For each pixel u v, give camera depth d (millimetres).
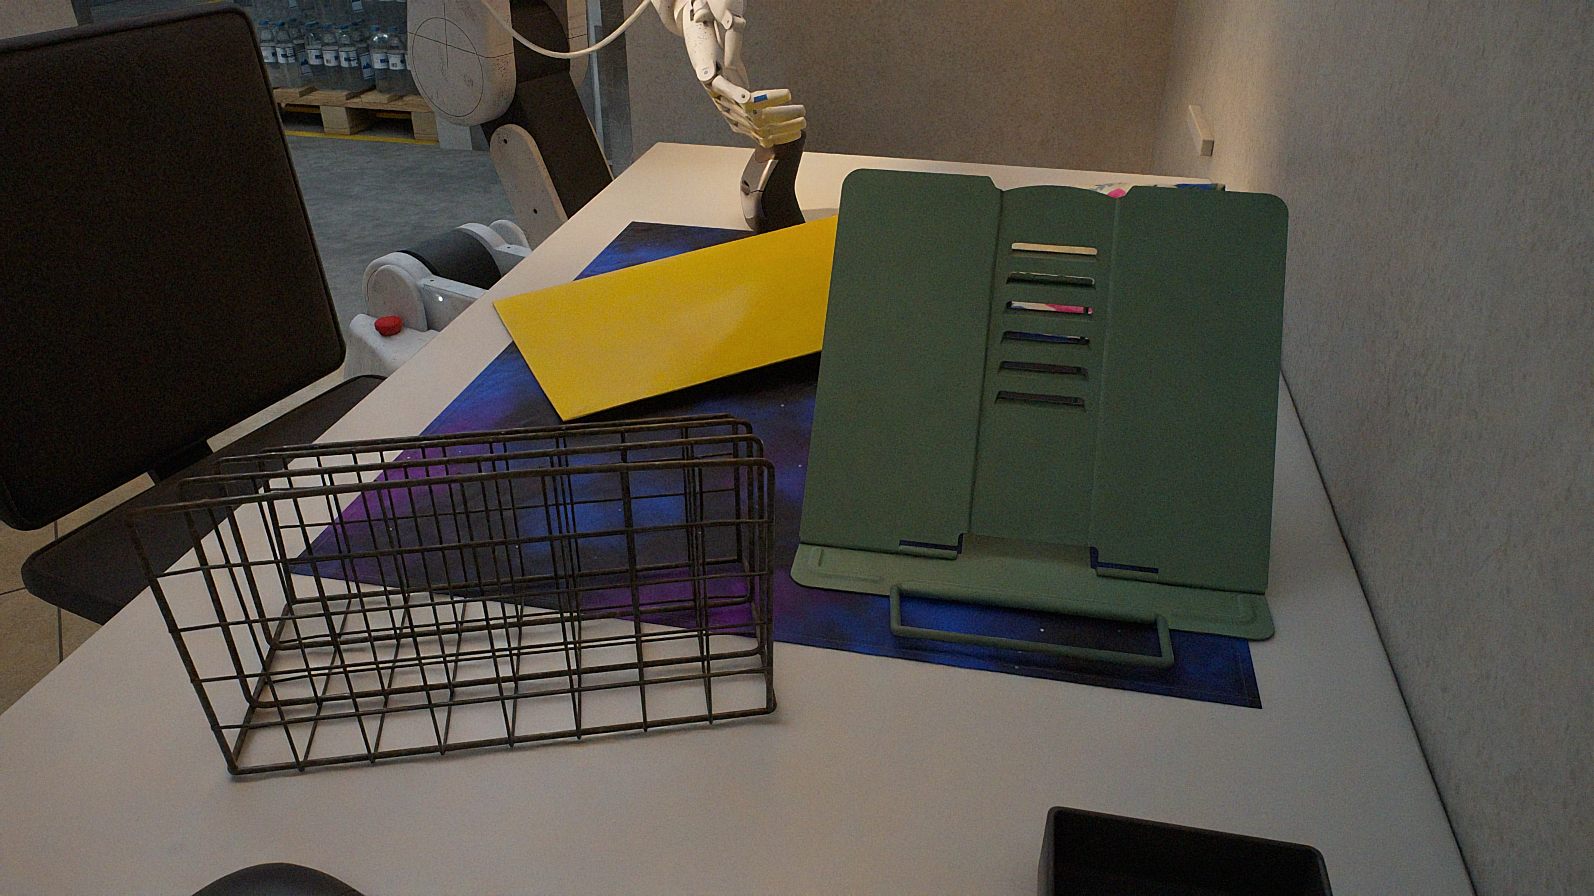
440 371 817
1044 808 473
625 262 1004
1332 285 743
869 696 530
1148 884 436
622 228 1082
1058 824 432
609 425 568
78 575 1052
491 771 488
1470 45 552
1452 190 555
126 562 1060
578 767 490
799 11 1866
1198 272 628
